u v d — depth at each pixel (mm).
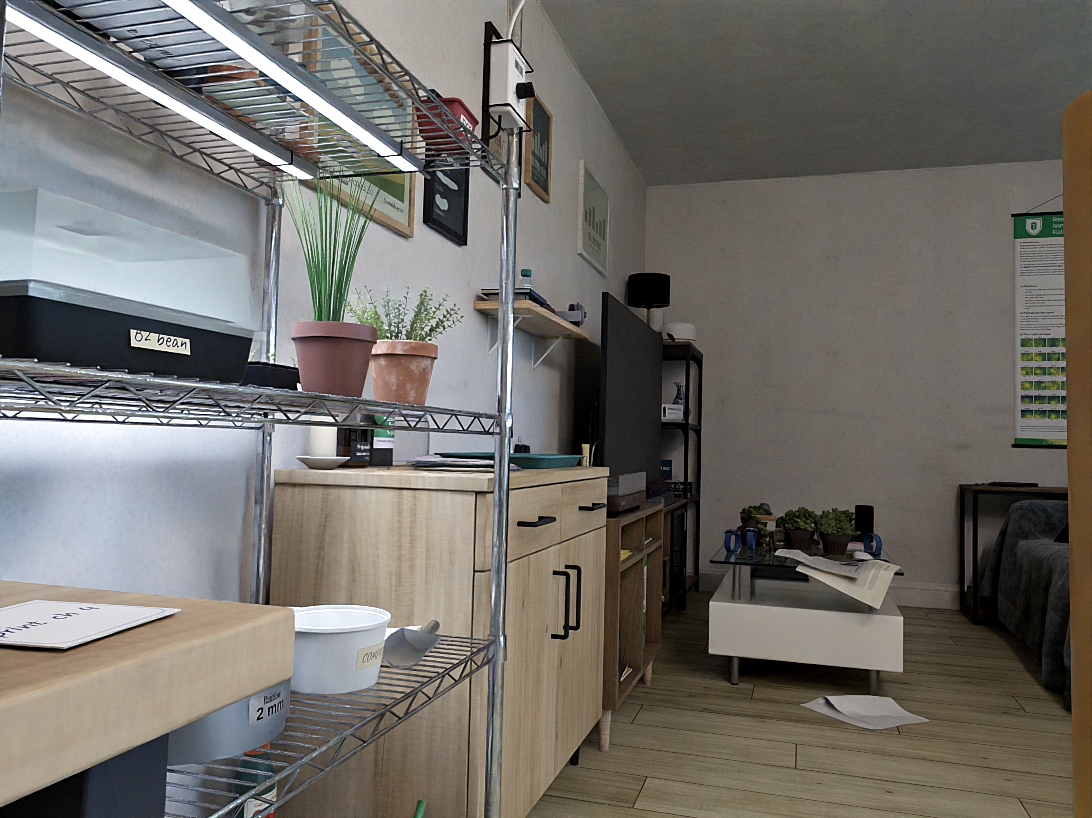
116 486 1173
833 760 2237
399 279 1990
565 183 3368
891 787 2067
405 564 1409
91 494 1132
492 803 1272
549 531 1721
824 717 2597
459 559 1381
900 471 4590
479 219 2478
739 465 4841
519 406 2847
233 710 781
